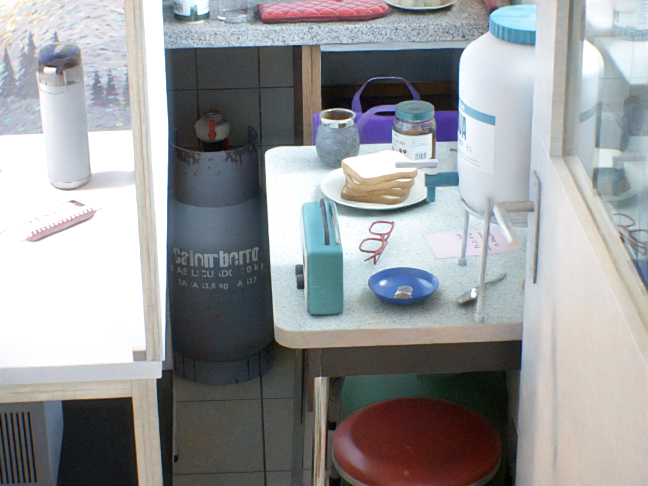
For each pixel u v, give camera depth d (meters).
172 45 3.287
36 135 3.209
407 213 2.828
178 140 4.037
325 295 2.477
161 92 2.855
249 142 3.740
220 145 3.666
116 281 2.628
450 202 2.868
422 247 2.705
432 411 2.797
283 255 2.684
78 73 2.883
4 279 2.639
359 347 2.526
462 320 2.473
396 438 2.719
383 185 2.838
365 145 3.112
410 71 3.968
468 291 2.540
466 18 3.325
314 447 2.606
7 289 2.607
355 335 2.459
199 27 3.293
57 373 2.389
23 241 2.768
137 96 2.226
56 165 2.938
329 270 2.460
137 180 2.272
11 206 2.901
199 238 3.626
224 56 3.953
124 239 2.771
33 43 3.136
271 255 2.685
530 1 3.241
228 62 3.959
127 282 2.624
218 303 3.675
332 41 3.301
